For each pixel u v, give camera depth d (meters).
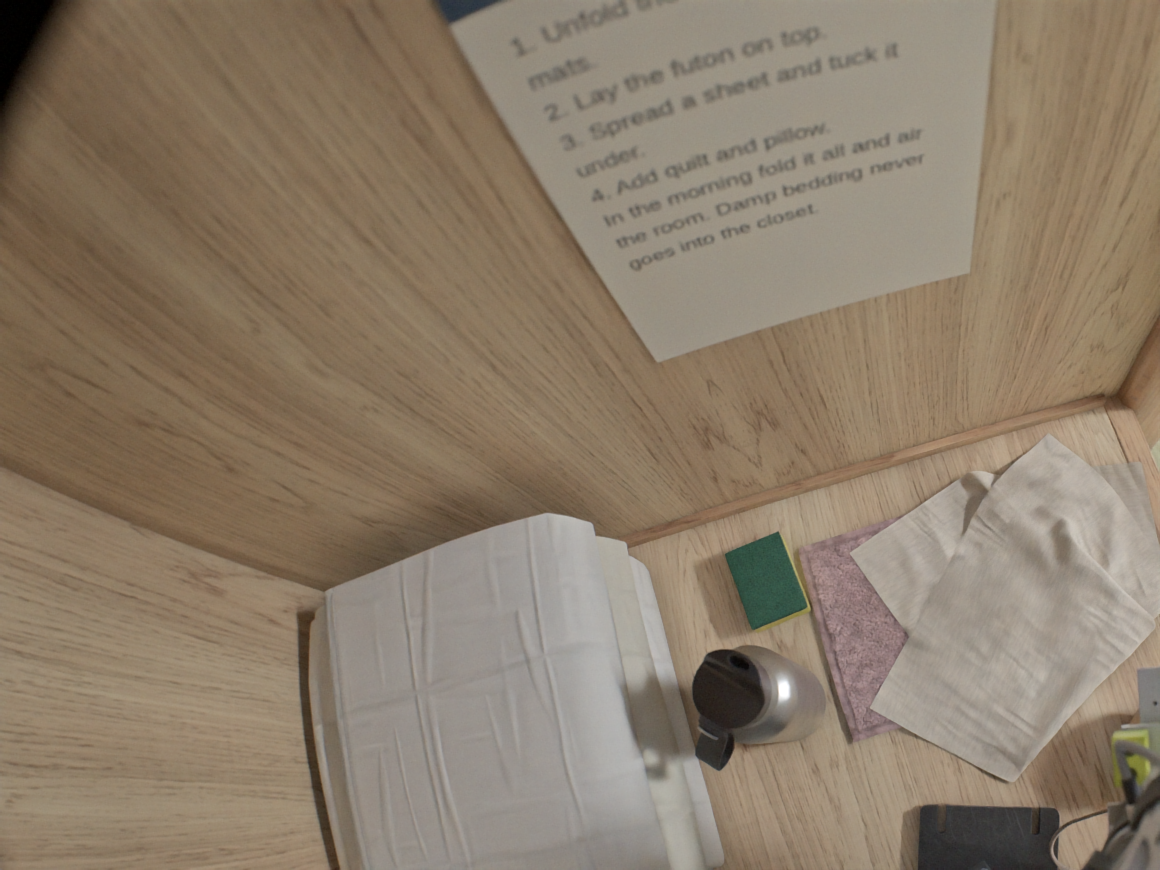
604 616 0.494
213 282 0.209
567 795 0.431
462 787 0.427
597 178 0.279
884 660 0.670
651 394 0.468
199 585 0.367
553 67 0.216
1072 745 0.657
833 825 0.631
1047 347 0.601
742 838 0.623
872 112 0.302
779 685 0.500
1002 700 0.662
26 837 0.145
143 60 0.106
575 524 0.500
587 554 0.501
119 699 0.258
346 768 0.423
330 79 0.168
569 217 0.293
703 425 0.535
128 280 0.172
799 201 0.344
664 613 0.679
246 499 0.358
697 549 0.698
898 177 0.351
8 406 0.157
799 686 0.522
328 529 0.444
